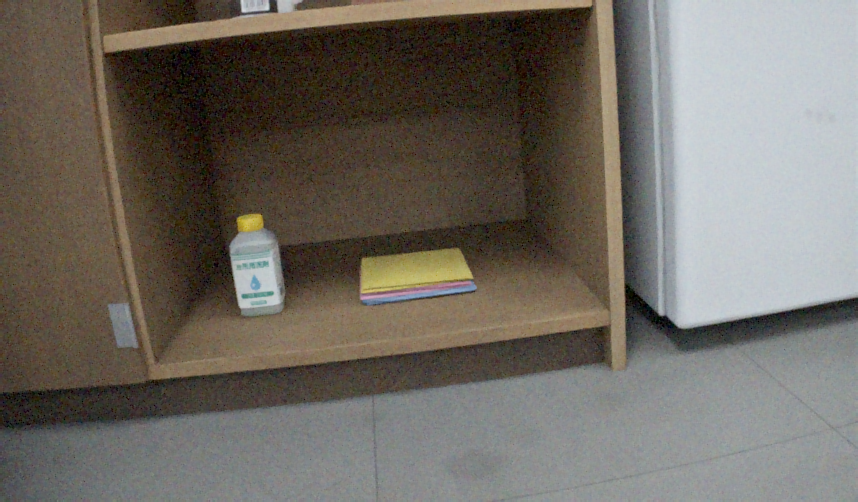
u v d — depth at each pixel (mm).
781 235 876
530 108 1175
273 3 765
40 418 773
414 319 871
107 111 701
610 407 790
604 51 791
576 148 928
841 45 841
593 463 684
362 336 827
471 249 1143
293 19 731
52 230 695
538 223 1212
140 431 767
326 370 833
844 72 849
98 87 694
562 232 1052
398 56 1209
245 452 726
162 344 803
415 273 974
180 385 801
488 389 851
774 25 818
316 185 1225
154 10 888
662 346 933
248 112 1177
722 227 857
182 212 963
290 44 1168
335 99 1202
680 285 865
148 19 861
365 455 719
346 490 658
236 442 747
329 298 959
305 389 833
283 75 1176
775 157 852
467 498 640
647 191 933
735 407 763
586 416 774
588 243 921
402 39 1204
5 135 665
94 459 703
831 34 835
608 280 851
